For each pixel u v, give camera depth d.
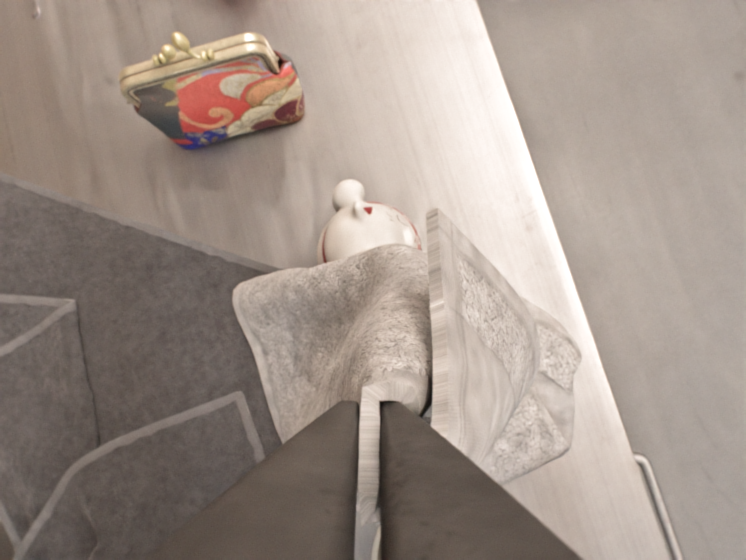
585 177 1.224
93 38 0.426
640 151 1.216
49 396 0.391
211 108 0.358
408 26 0.398
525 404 0.340
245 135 0.403
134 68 0.331
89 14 0.428
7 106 0.428
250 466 0.373
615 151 1.222
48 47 0.429
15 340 0.400
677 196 1.197
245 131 0.393
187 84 0.339
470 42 0.391
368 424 0.122
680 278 1.180
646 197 1.204
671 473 1.143
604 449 0.354
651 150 1.213
